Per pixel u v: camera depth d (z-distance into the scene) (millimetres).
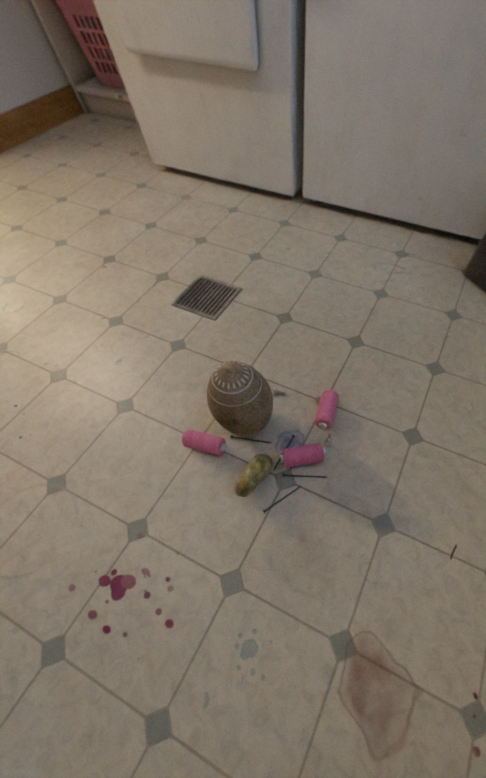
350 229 869
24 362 646
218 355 651
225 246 835
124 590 440
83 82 1219
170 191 977
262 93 730
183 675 395
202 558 462
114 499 505
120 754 361
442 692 385
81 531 482
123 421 576
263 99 739
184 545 471
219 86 755
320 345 662
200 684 391
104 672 397
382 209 841
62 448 550
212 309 713
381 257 807
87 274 783
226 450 546
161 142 946
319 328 686
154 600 436
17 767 356
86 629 420
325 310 714
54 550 469
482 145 647
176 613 428
